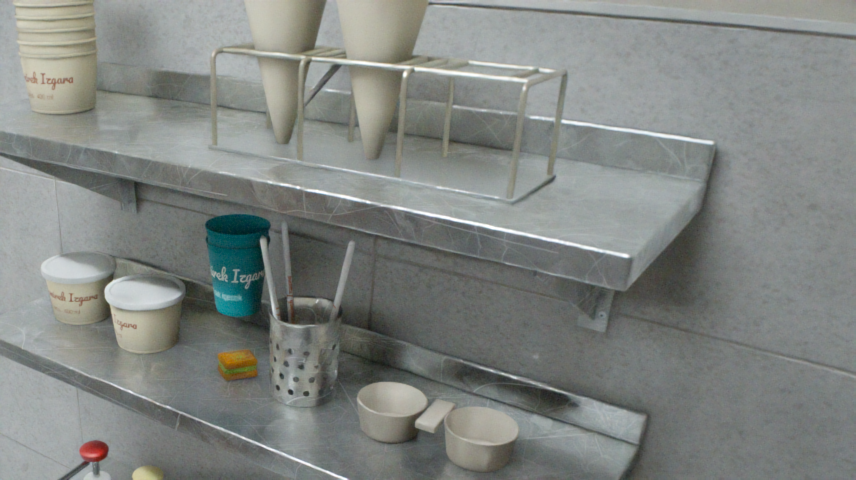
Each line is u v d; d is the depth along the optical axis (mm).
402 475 905
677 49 785
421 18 783
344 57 829
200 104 1140
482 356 1047
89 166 958
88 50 1076
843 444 825
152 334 1143
